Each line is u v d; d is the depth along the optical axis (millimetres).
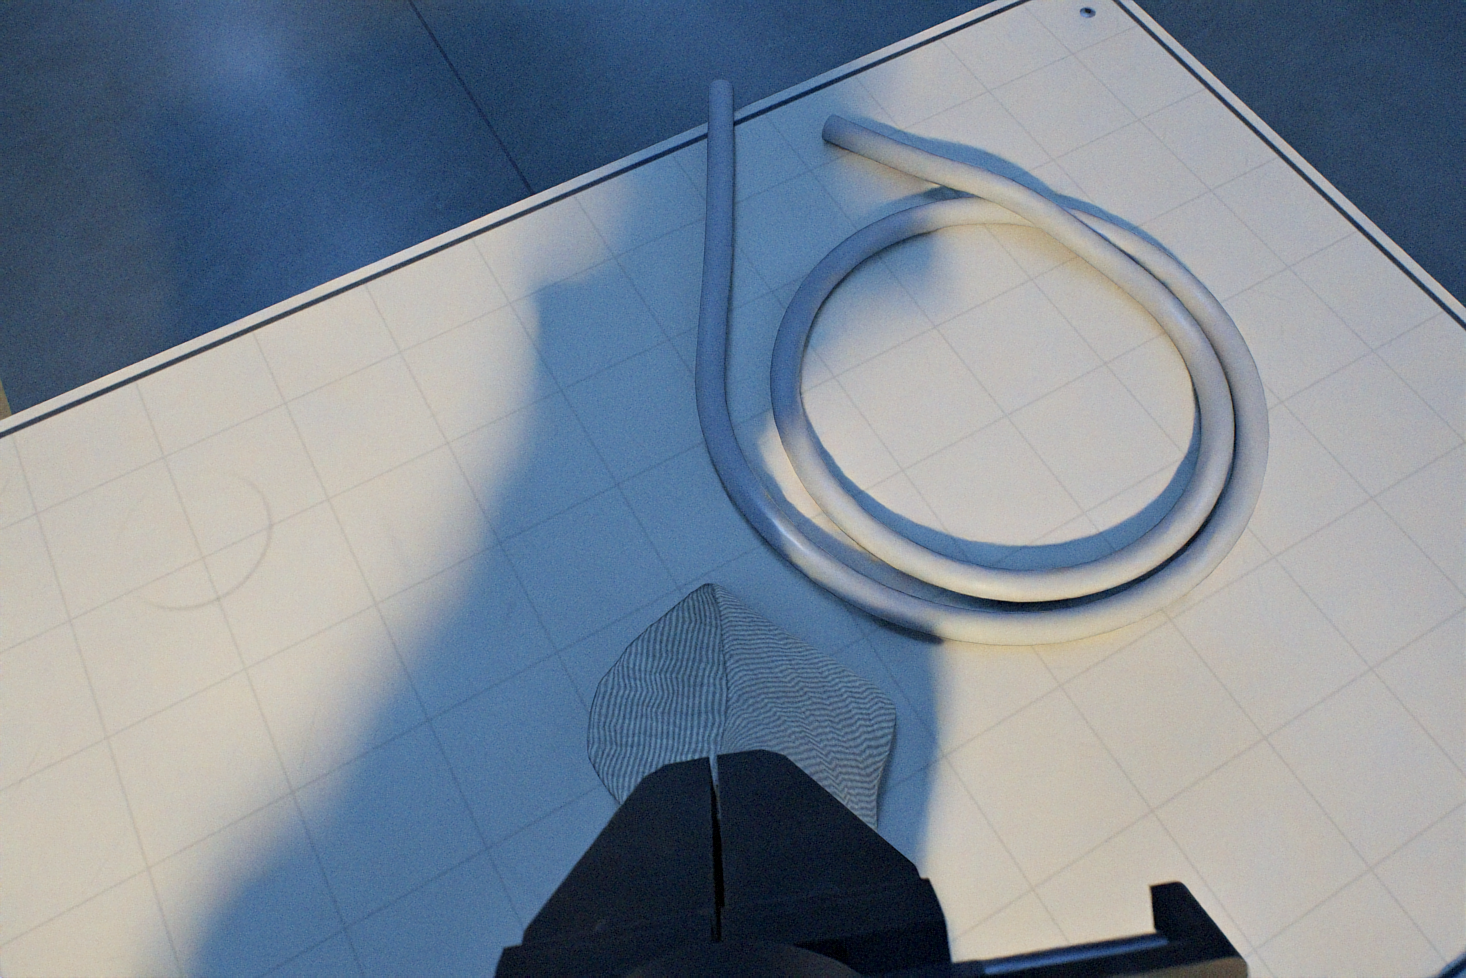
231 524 427
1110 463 440
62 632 407
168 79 1725
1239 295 478
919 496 433
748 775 240
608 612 411
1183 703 395
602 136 1670
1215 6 1800
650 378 458
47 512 430
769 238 492
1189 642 405
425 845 372
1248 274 483
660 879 205
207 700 395
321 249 1570
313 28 1778
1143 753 387
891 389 456
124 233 1584
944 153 515
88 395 454
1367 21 1783
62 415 450
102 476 437
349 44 1761
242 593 414
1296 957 356
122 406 452
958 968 168
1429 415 450
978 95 533
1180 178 508
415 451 442
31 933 359
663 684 394
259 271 1552
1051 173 510
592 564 420
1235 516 416
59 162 1646
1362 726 391
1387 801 379
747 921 176
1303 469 438
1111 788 381
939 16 1790
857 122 524
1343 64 1739
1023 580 404
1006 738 389
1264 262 486
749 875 201
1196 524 416
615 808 378
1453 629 408
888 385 457
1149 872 368
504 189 1622
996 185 478
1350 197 1614
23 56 1749
